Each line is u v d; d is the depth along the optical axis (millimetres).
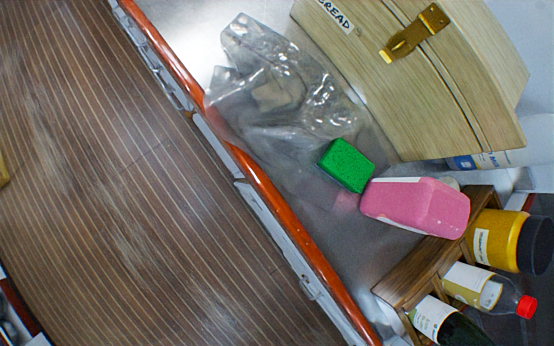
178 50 403
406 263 339
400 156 374
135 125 1339
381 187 321
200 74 397
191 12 412
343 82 395
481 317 332
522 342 308
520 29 221
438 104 243
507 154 234
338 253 362
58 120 1348
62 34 1422
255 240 1264
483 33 214
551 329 300
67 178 1307
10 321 1108
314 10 345
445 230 217
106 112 1350
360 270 358
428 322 244
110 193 1296
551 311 311
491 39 214
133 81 1370
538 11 174
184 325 1207
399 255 359
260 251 1256
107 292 1229
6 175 1276
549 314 311
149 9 415
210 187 1298
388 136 377
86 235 1269
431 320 241
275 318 1208
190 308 1220
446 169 375
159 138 1329
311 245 326
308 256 328
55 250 1256
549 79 208
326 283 324
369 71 329
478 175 373
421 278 285
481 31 215
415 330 288
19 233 1266
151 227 1275
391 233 364
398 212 263
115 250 1259
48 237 1265
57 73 1386
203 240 1266
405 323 274
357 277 356
